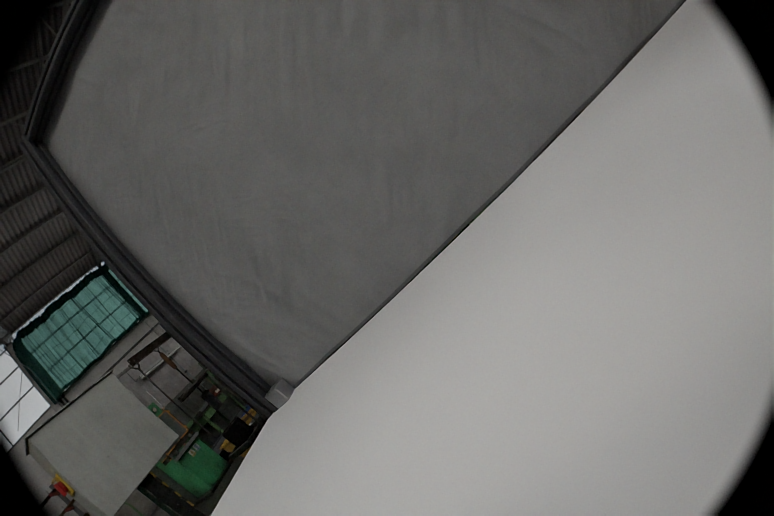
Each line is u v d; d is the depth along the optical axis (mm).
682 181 107
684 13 216
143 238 424
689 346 66
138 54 343
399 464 134
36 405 7160
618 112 215
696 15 187
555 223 187
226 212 394
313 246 391
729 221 75
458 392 144
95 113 377
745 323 54
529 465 83
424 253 380
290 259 401
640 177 137
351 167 361
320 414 277
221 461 4341
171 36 334
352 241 384
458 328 195
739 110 92
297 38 321
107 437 906
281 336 441
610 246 126
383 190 365
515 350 133
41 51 4499
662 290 86
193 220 407
